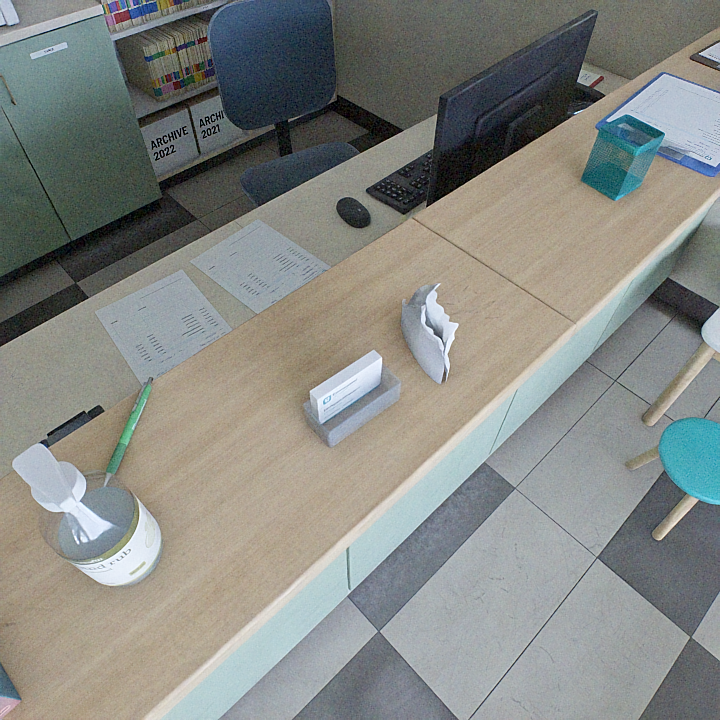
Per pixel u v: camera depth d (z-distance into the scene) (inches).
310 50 68.81
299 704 53.09
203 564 20.07
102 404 40.04
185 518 21.14
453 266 29.84
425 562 61.67
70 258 92.15
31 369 41.95
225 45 63.19
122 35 80.59
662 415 73.65
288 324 27.23
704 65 45.41
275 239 51.22
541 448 70.54
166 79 90.32
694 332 82.75
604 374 77.81
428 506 57.10
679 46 65.20
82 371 41.86
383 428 23.64
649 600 59.07
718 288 78.79
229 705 48.40
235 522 21.06
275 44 66.00
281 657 51.38
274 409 24.20
